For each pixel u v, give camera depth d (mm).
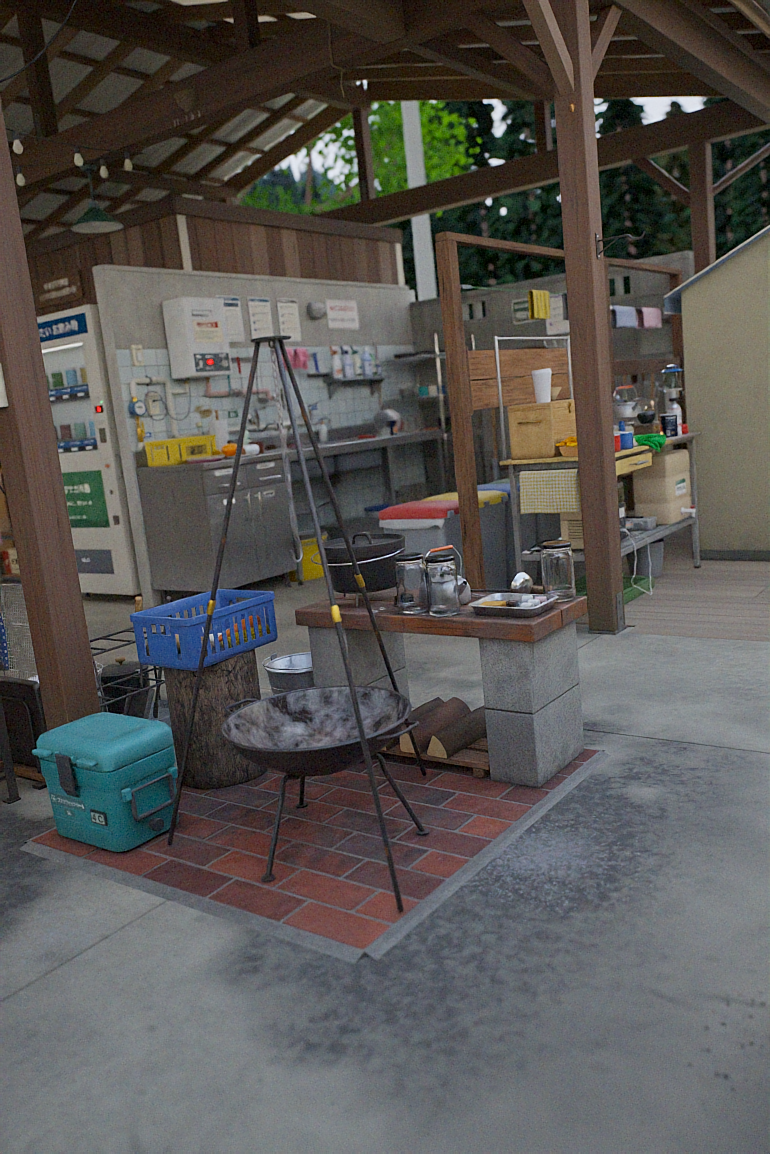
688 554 5630
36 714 2923
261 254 6610
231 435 6279
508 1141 1351
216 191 8869
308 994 1744
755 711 2951
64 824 2495
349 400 7270
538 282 7176
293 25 6153
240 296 6317
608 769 2624
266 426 6264
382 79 7393
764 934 1782
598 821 2316
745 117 6190
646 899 1945
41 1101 1534
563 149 3733
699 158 6408
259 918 2012
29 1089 1566
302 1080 1520
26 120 7177
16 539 2731
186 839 2432
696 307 5141
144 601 5831
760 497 5147
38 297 6919
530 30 5701
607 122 44710
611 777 2568
